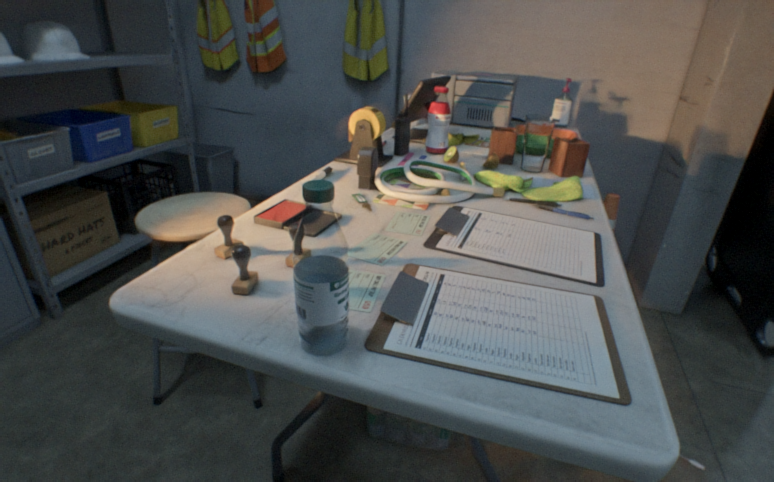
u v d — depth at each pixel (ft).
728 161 5.258
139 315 1.868
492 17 6.583
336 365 1.645
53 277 5.570
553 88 6.735
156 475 3.663
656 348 5.560
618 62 6.292
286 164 8.932
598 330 1.890
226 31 7.939
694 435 4.307
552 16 6.318
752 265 5.967
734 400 4.762
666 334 5.841
